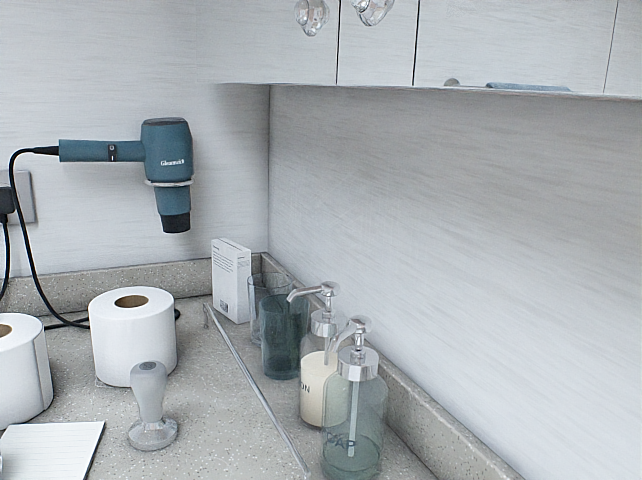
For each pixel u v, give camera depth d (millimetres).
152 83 820
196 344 764
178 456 530
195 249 930
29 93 748
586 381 366
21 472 483
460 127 466
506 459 447
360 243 657
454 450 483
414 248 549
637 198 319
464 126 461
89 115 793
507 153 417
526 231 406
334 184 709
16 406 554
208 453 537
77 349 732
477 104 443
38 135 769
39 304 820
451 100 473
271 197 949
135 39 791
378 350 629
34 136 767
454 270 492
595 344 357
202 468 515
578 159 356
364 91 614
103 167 824
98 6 755
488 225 445
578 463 377
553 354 392
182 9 808
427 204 522
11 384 545
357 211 656
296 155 823
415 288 554
